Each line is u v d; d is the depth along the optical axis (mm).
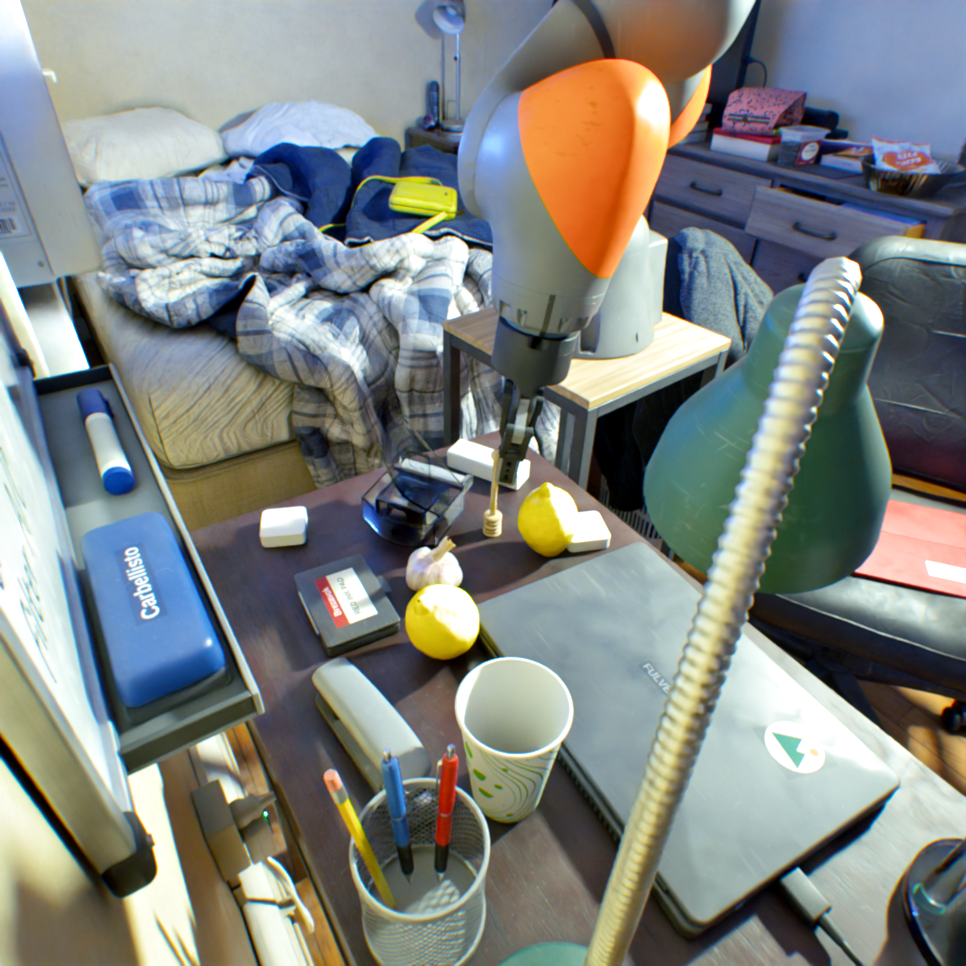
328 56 2881
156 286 1472
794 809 489
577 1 523
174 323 1421
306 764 534
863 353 236
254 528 761
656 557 701
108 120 2417
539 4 3261
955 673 1050
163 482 426
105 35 2453
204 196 1815
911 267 1202
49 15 2348
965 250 1180
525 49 543
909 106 2292
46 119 798
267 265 1627
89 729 263
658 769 183
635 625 627
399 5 2928
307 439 1489
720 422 281
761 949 438
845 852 488
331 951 1116
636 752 523
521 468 822
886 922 453
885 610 1096
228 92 2751
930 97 2234
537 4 3255
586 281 549
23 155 804
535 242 528
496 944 437
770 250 2349
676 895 441
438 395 1496
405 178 1972
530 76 555
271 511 760
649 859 197
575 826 499
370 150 2119
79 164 2276
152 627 308
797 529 276
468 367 1585
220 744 1241
